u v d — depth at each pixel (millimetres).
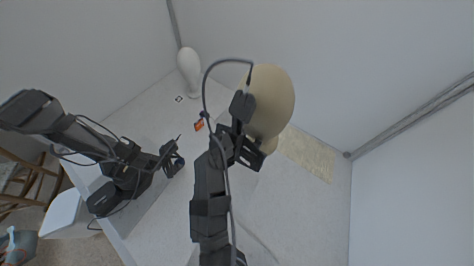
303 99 774
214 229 173
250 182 704
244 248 544
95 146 396
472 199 320
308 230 602
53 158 1613
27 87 578
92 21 666
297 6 553
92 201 561
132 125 863
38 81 596
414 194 433
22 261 1096
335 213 643
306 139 863
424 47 428
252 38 743
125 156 445
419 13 399
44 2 535
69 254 1164
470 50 385
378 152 641
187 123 892
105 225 581
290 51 667
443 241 334
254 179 713
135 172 604
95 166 712
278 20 621
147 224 587
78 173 689
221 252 166
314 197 678
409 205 433
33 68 572
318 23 545
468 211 318
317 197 678
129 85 932
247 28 728
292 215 631
